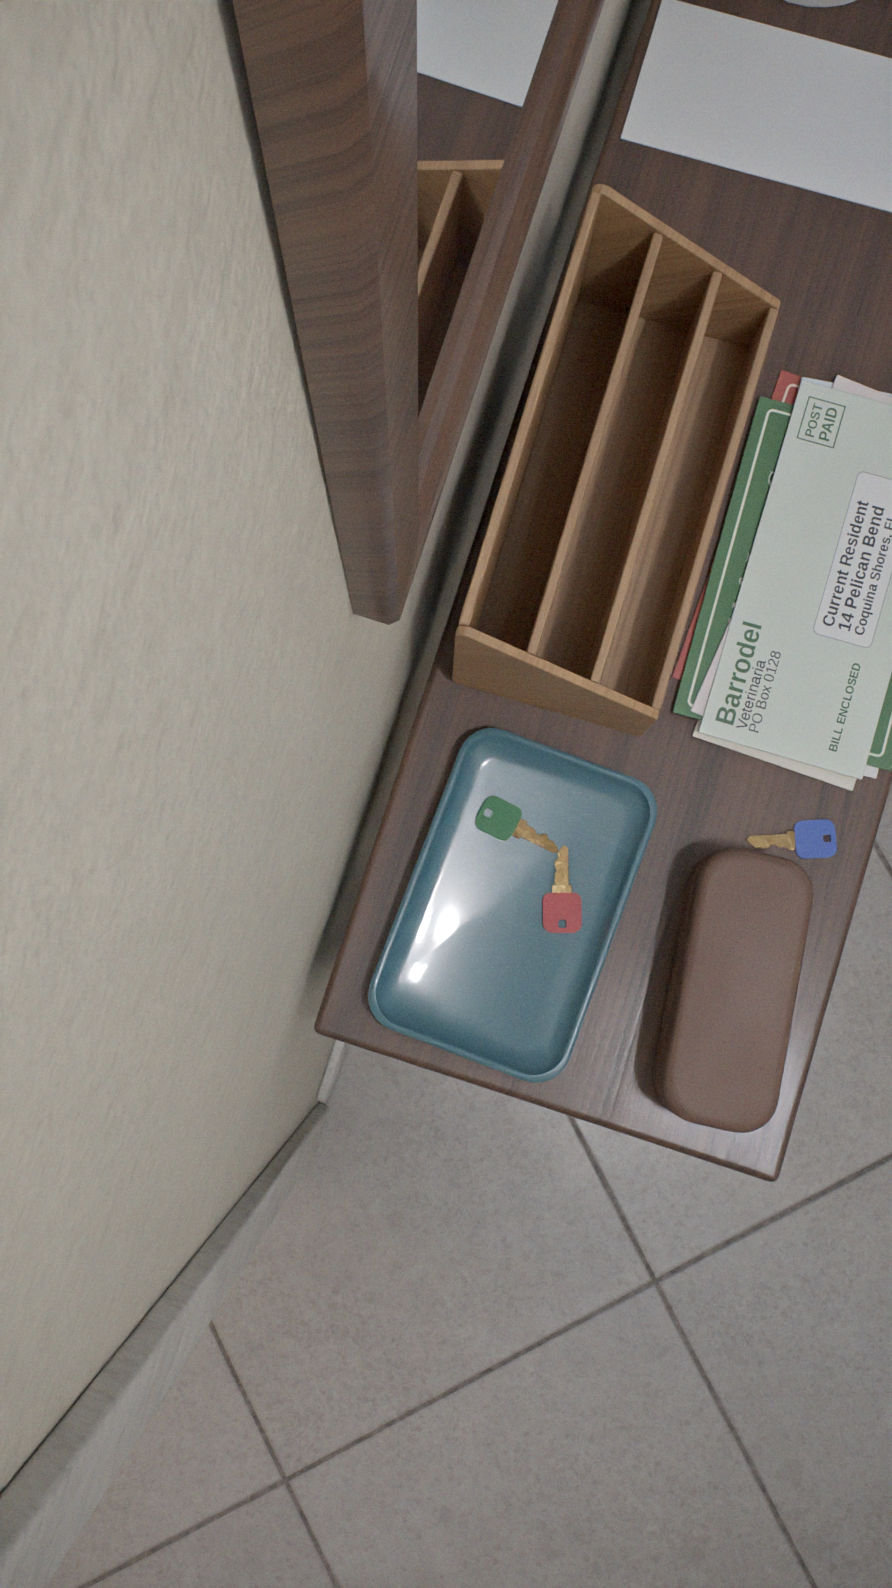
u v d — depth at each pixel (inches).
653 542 38.43
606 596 38.25
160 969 17.40
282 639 18.45
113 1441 23.17
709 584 38.36
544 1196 66.68
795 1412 65.64
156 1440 65.38
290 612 18.40
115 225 8.55
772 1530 65.05
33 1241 15.26
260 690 18.04
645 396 38.89
